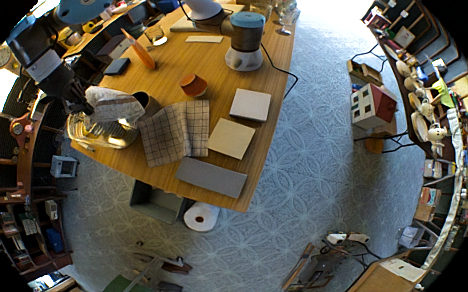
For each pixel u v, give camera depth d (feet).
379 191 3.777
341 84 4.484
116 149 1.315
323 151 4.081
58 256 2.216
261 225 3.770
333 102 4.348
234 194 1.142
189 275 3.445
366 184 3.854
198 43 1.528
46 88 0.341
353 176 3.922
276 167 4.037
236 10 1.574
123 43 4.075
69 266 3.022
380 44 2.173
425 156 3.870
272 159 4.075
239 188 1.150
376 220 3.572
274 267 3.474
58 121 3.892
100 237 3.647
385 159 3.968
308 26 5.187
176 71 1.449
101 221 3.775
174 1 4.610
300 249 3.573
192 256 3.605
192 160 1.192
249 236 3.717
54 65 0.303
